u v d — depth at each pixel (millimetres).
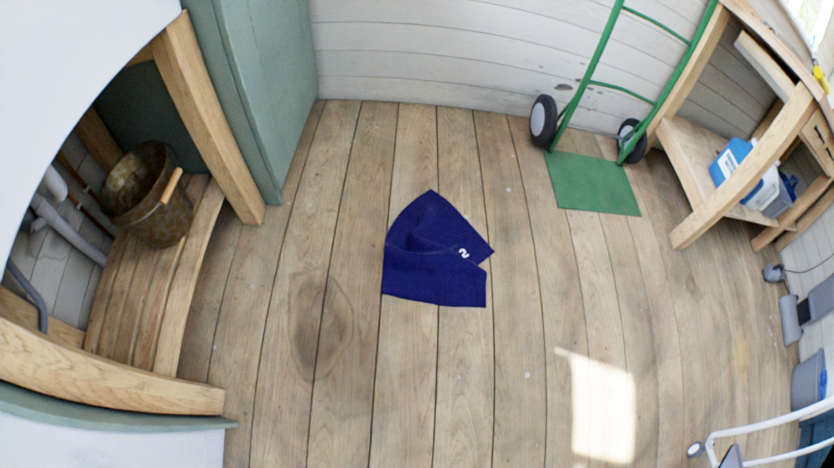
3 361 80
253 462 533
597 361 699
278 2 605
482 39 928
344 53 1010
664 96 759
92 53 199
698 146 888
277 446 566
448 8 842
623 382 658
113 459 196
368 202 938
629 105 1042
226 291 765
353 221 902
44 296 405
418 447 592
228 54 481
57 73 153
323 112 1148
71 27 147
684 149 854
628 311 775
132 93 520
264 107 668
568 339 737
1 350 82
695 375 632
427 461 573
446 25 897
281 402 628
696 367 647
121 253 628
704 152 874
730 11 436
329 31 931
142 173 622
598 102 1069
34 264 378
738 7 358
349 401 646
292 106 857
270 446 564
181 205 630
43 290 404
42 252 413
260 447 558
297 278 802
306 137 1073
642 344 715
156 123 614
